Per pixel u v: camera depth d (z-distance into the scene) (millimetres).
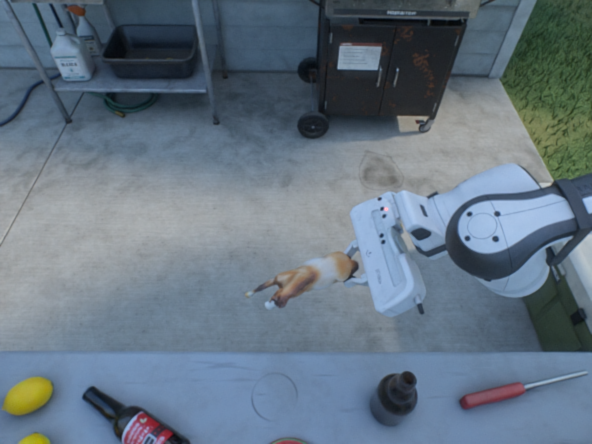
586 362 835
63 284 1739
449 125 2451
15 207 1995
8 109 2463
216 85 2656
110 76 2287
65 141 2296
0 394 775
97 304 1685
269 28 2510
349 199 2069
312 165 2215
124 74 2242
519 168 554
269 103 2547
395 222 663
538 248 444
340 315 1678
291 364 822
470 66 2711
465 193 578
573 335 1393
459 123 2465
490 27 2500
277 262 1830
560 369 825
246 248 1873
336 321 1661
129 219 1963
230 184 2117
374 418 762
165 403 771
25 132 2337
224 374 807
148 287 1739
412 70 2045
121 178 2128
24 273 1769
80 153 2239
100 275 1770
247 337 1612
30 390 729
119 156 2230
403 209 577
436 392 793
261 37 2551
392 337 1624
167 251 1854
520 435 749
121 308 1677
